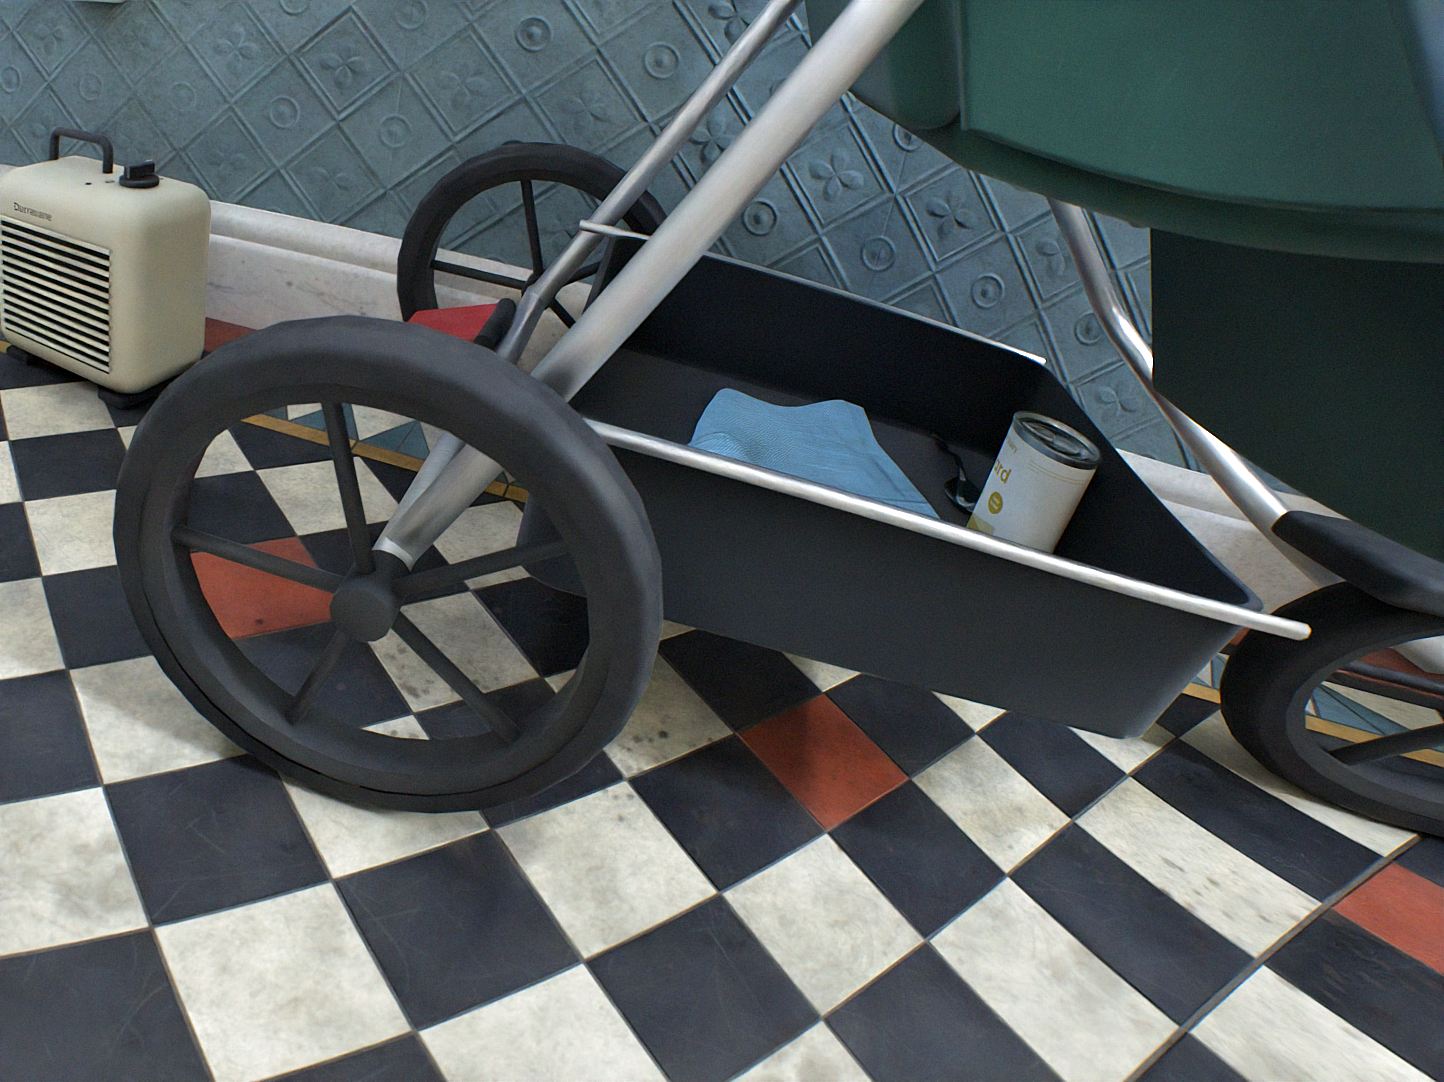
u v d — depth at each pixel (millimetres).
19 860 480
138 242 845
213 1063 391
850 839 540
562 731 470
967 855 524
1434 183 305
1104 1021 425
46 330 942
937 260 828
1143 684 421
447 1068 401
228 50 1008
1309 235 336
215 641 554
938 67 362
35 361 1006
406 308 973
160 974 433
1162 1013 434
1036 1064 401
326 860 512
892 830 546
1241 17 298
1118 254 744
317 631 686
